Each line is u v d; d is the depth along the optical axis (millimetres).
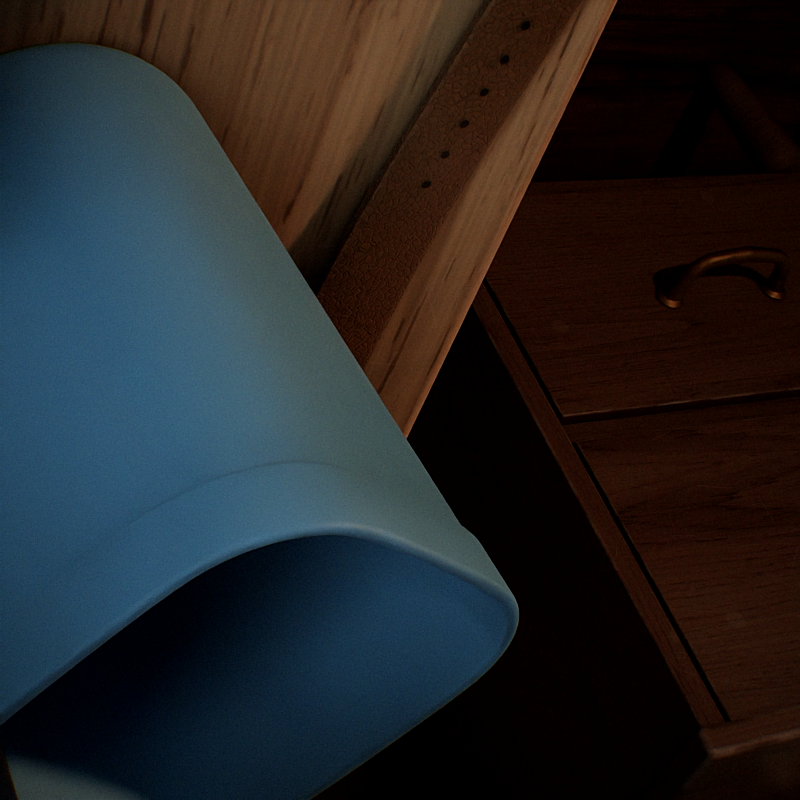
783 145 1405
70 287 208
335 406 207
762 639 1013
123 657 244
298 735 238
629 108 1471
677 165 1562
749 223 1295
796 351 1209
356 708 235
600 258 1207
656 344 1163
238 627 247
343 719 235
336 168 290
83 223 214
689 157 1559
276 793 237
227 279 212
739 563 1049
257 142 278
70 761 223
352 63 273
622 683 1020
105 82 236
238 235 224
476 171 305
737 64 1483
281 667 242
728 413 1149
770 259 1203
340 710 236
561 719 1083
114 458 191
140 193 219
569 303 1162
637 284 1201
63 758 222
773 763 978
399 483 206
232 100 268
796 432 1150
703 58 1458
